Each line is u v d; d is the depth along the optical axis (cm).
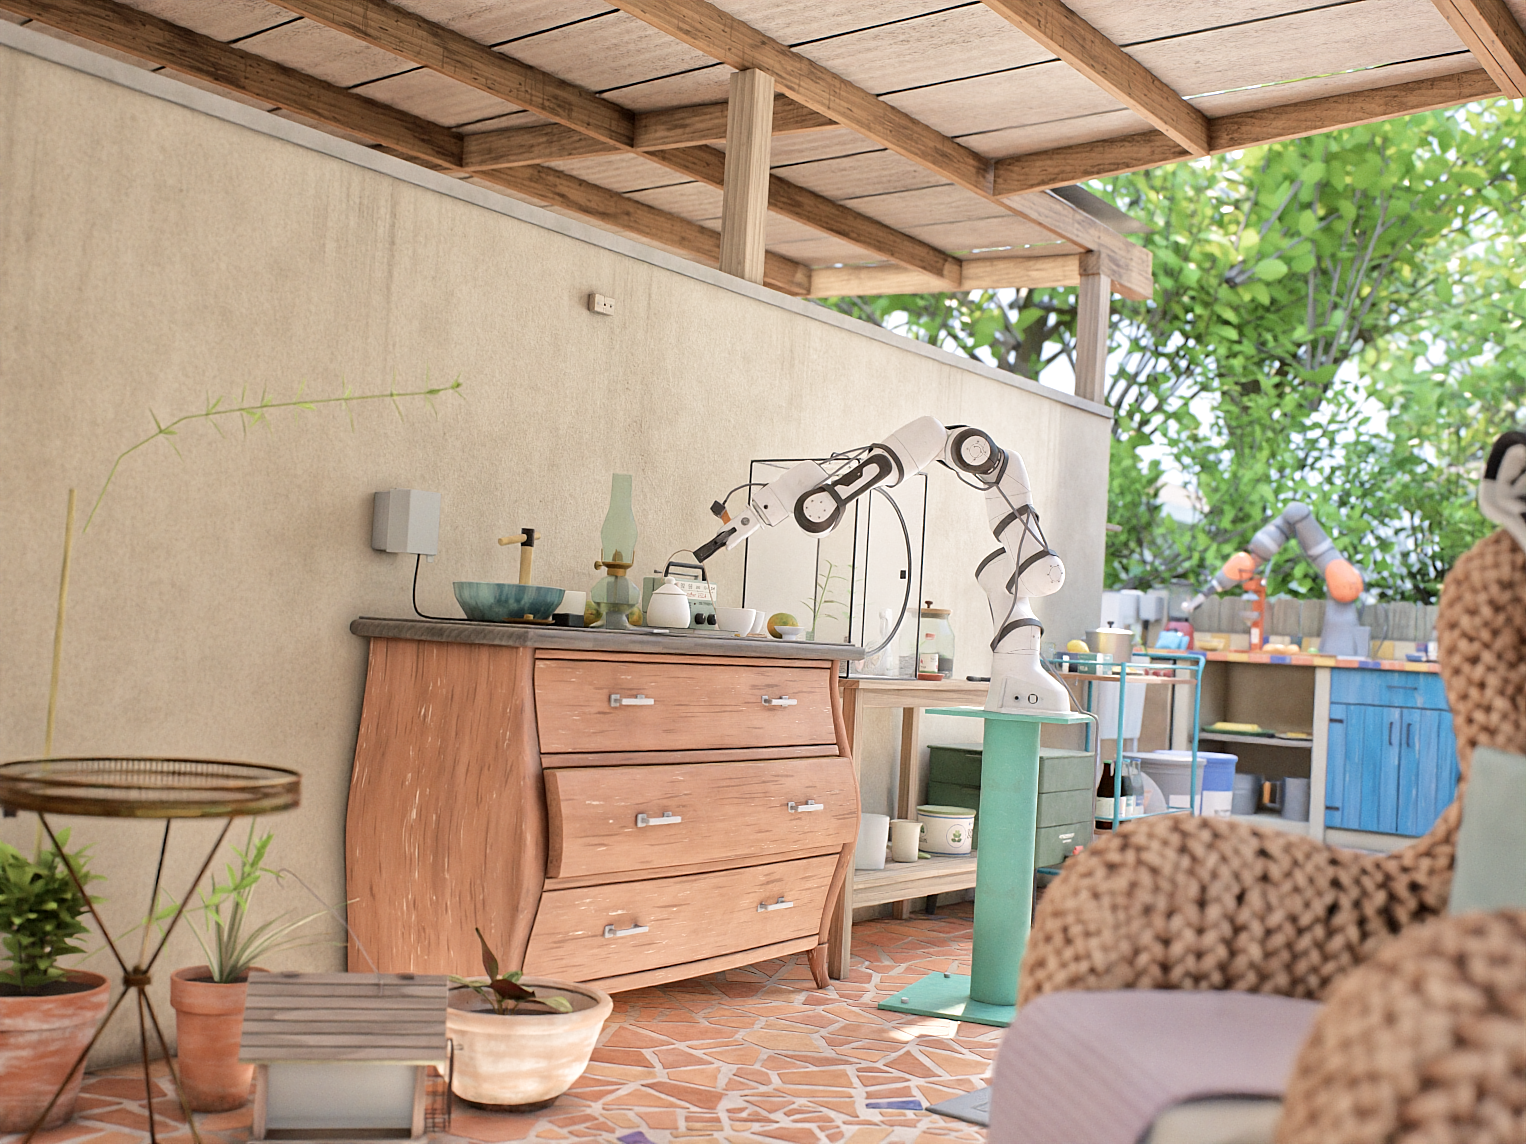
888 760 517.6
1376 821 788.3
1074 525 621.0
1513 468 205.6
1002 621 398.3
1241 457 1143.7
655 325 420.7
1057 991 188.5
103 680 298.4
